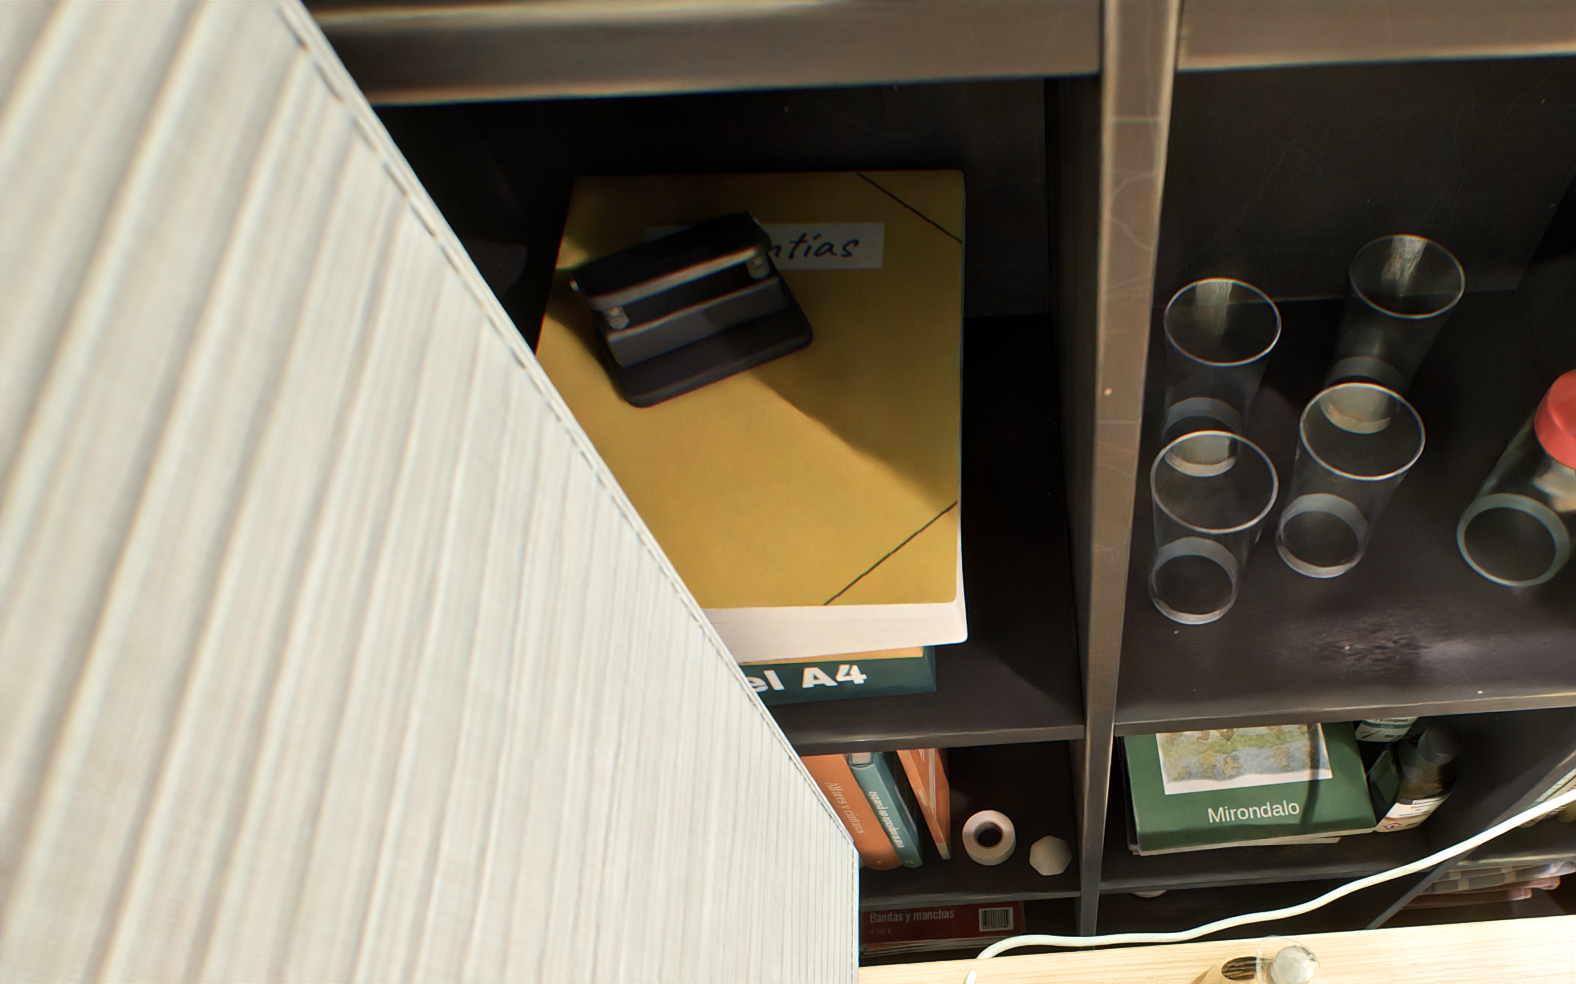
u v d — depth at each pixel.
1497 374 0.644
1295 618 0.574
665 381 0.477
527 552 0.232
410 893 0.181
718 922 0.350
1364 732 0.896
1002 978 0.585
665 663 0.314
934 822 0.787
